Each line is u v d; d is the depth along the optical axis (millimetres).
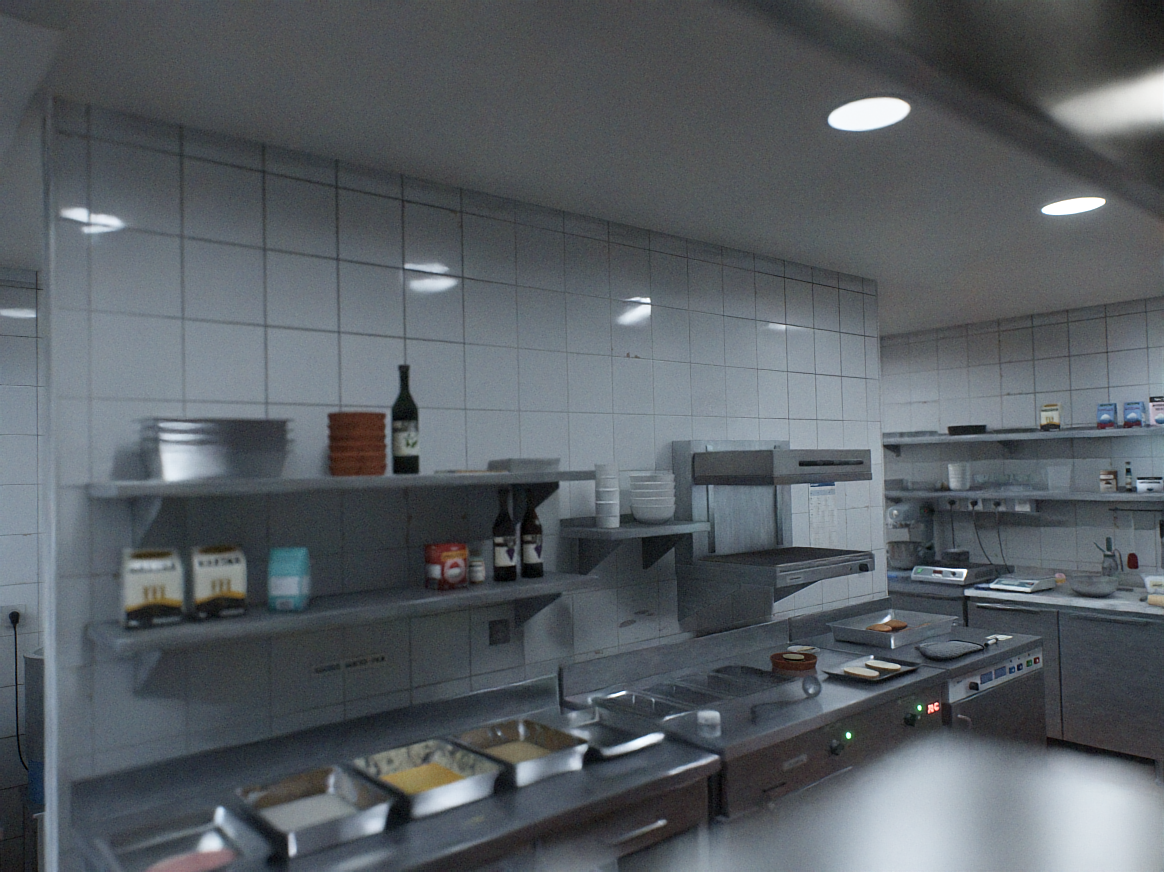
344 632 2375
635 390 3125
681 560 3188
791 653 3258
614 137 2297
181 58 1807
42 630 3579
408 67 1871
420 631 2526
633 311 3133
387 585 2464
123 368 2044
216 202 2197
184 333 2135
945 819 359
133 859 1739
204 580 1968
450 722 2534
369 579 2429
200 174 2174
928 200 2921
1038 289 4524
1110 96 1304
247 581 2211
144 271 2082
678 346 3279
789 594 3526
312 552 2325
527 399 2809
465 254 2676
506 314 2768
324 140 2271
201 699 2129
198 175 2171
